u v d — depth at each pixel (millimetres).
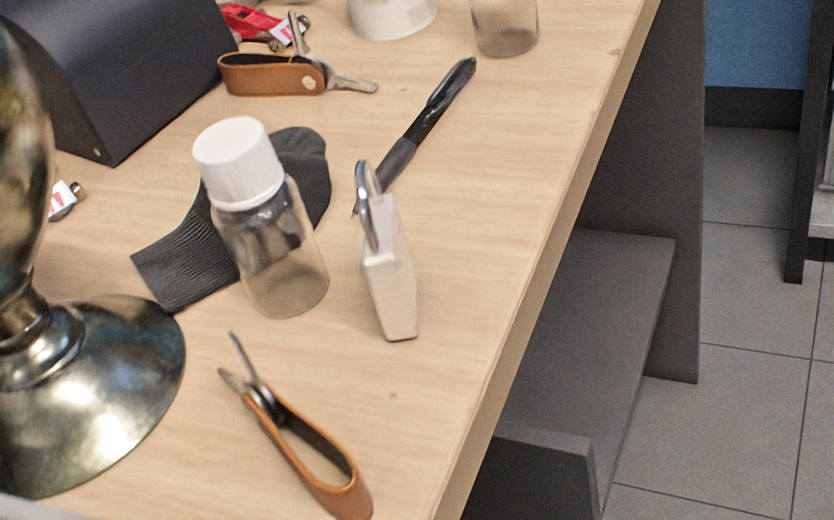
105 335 398
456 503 352
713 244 1661
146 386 394
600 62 513
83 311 408
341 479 348
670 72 1066
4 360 376
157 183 523
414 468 345
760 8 1683
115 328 404
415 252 432
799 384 1410
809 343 1460
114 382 387
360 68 565
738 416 1393
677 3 1001
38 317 377
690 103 1086
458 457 347
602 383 1099
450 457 346
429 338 391
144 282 460
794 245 1495
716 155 1834
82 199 526
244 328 420
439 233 438
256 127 370
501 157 470
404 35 581
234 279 444
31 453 374
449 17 587
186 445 377
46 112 328
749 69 1780
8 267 329
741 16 1709
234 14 618
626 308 1176
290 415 354
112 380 387
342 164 496
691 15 1005
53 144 335
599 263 1244
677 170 1163
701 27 1011
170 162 536
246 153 360
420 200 459
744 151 1824
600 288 1211
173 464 372
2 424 376
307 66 538
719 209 1722
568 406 1086
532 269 410
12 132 301
